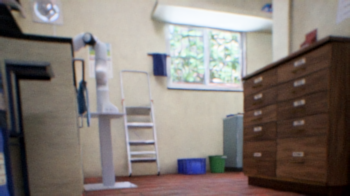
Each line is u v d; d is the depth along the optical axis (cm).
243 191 217.8
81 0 363.4
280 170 208.7
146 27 392.6
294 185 203.2
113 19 378.1
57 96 137.7
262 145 227.4
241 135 409.1
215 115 441.0
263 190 220.1
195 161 397.2
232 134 419.4
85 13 366.7
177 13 377.2
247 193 206.9
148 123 385.7
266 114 219.6
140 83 400.0
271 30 438.7
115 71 387.7
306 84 178.1
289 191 208.7
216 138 446.5
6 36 128.1
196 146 437.9
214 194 206.8
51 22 354.8
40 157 138.8
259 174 234.1
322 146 170.2
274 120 211.0
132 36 388.5
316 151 175.0
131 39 388.6
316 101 171.6
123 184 282.8
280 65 202.7
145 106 389.9
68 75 137.9
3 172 84.2
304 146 184.3
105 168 269.9
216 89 434.4
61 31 360.8
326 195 176.5
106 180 271.6
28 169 137.8
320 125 170.3
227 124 431.7
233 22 408.5
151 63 401.1
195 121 432.2
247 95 242.6
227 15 386.4
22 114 123.4
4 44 128.2
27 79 121.2
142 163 415.2
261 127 226.7
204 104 433.2
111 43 381.4
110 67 384.5
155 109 411.1
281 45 267.7
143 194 218.3
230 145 427.4
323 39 160.9
